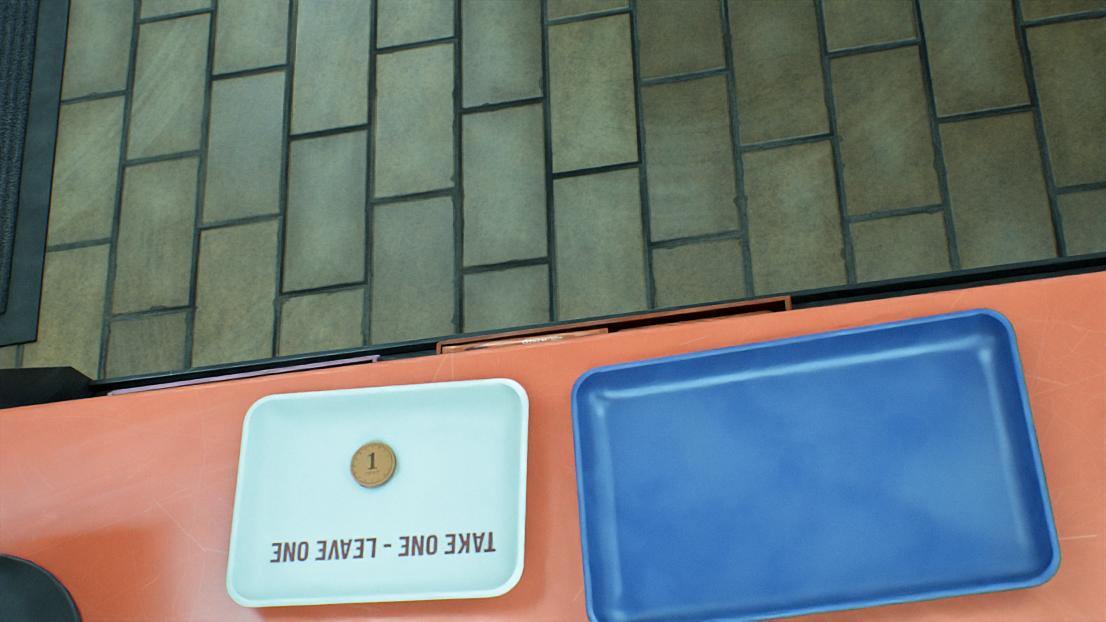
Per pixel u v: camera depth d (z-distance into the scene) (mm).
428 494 669
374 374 702
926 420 634
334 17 1988
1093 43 1736
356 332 1793
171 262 1890
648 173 1794
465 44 1925
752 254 1723
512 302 1764
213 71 1995
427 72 1921
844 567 617
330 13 1992
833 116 1771
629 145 1815
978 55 1762
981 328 639
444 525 661
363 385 701
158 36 2040
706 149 1790
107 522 701
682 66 1843
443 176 1854
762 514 633
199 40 2021
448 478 670
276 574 669
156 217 1922
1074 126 1700
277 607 666
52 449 723
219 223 1897
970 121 1730
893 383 643
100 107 2012
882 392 643
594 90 1856
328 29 1982
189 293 1866
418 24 1954
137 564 689
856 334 645
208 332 1837
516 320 1754
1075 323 640
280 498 684
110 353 1856
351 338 1792
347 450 686
